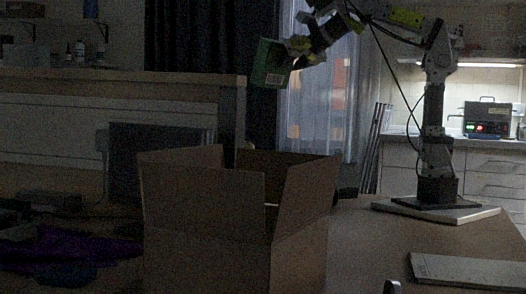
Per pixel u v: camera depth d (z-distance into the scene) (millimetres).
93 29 4181
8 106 1231
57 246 815
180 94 1125
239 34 3715
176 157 722
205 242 615
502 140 2937
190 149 756
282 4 3842
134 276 767
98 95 1179
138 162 646
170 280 636
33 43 4339
